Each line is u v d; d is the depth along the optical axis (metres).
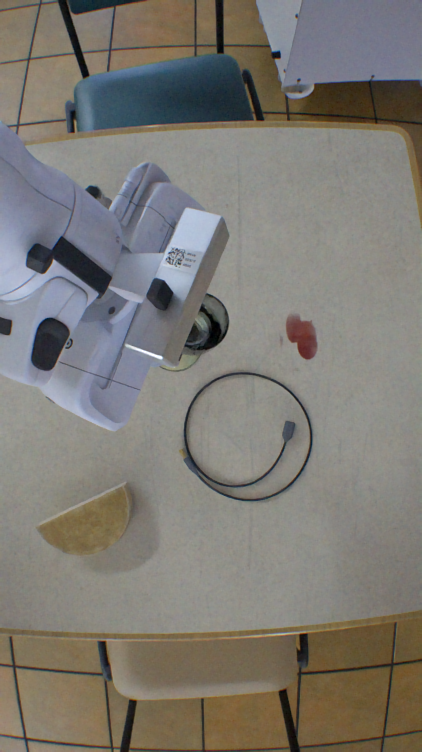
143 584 0.597
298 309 0.622
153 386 0.615
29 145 0.639
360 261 0.627
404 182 0.635
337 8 0.973
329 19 1.014
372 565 0.599
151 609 0.595
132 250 0.325
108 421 0.346
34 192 0.227
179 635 0.593
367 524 0.603
